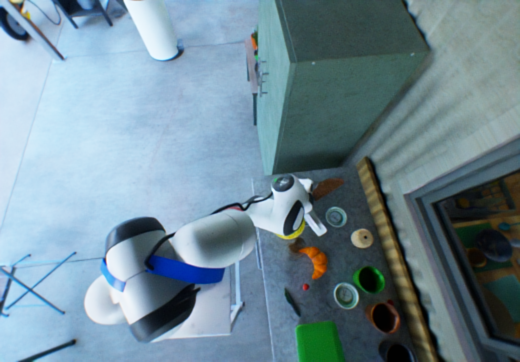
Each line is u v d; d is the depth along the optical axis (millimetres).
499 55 526
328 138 1098
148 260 380
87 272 1788
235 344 1608
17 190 2048
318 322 829
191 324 940
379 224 1010
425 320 843
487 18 537
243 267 1801
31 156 2179
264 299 1715
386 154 981
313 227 773
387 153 973
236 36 2812
